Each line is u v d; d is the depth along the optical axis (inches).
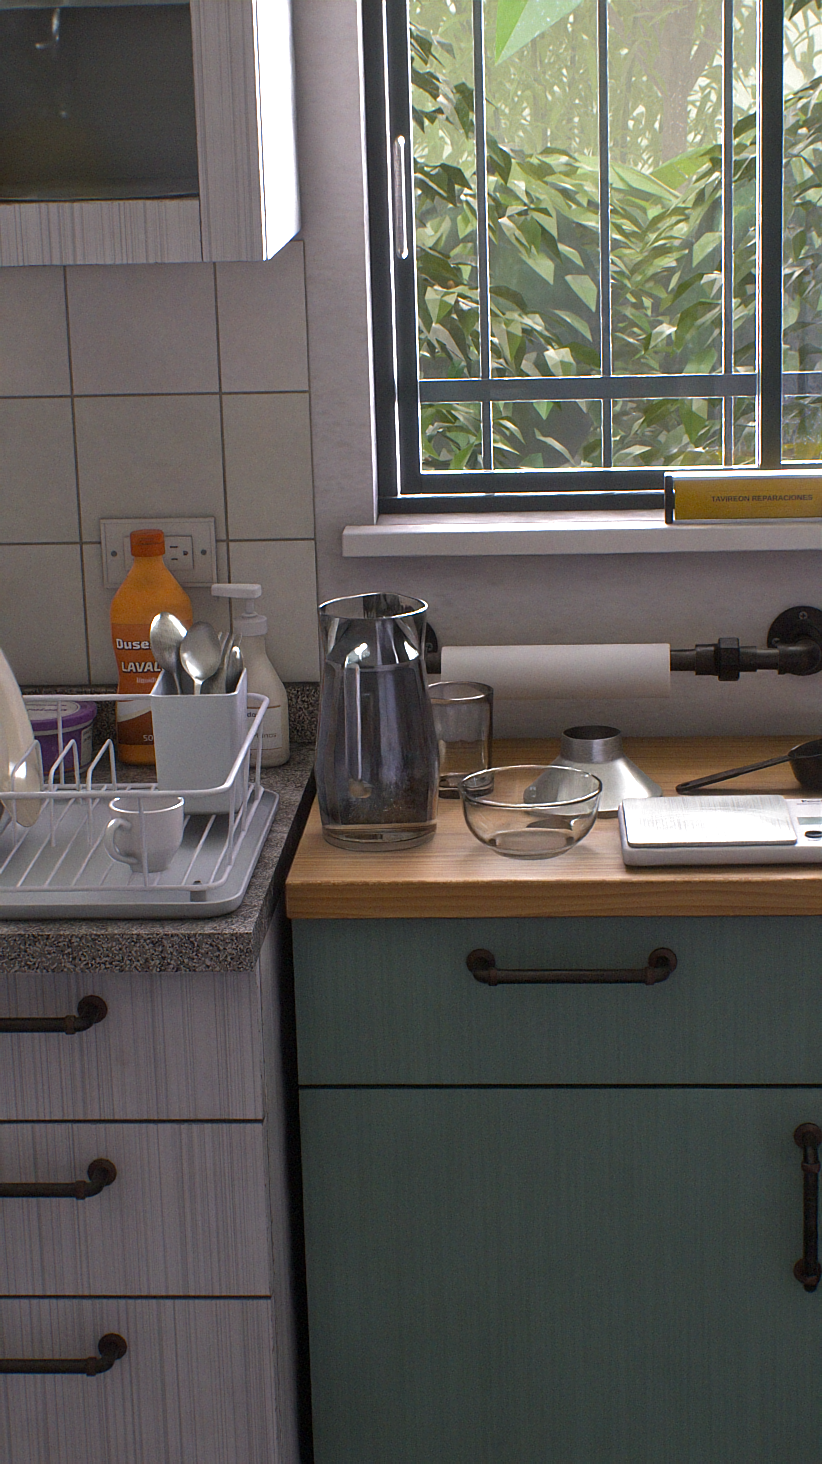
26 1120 100.46
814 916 101.11
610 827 106.33
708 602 116.87
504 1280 105.47
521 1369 106.33
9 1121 100.42
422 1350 106.41
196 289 114.96
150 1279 101.37
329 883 101.17
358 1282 105.89
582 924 101.78
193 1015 98.73
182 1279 101.29
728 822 103.23
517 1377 106.42
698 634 117.24
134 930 96.71
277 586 117.81
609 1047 102.88
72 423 116.69
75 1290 101.68
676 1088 103.15
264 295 114.83
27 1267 101.58
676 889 100.30
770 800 105.70
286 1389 104.88
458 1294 105.74
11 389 116.49
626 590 116.98
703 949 101.70
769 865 101.40
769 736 117.78
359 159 113.33
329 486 116.73
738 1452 106.57
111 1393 102.61
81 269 115.08
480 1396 106.72
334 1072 103.85
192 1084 99.38
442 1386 106.73
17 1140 100.37
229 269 114.66
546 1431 106.90
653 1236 104.62
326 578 117.71
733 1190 103.95
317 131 113.16
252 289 114.80
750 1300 104.99
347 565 117.51
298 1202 109.28
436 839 105.54
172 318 115.32
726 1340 105.46
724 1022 102.34
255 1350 101.79
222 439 116.48
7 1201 100.99
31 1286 101.76
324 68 112.53
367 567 117.48
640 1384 106.15
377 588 117.67
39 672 119.45
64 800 110.92
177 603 114.80
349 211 113.87
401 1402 107.01
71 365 116.14
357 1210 105.17
